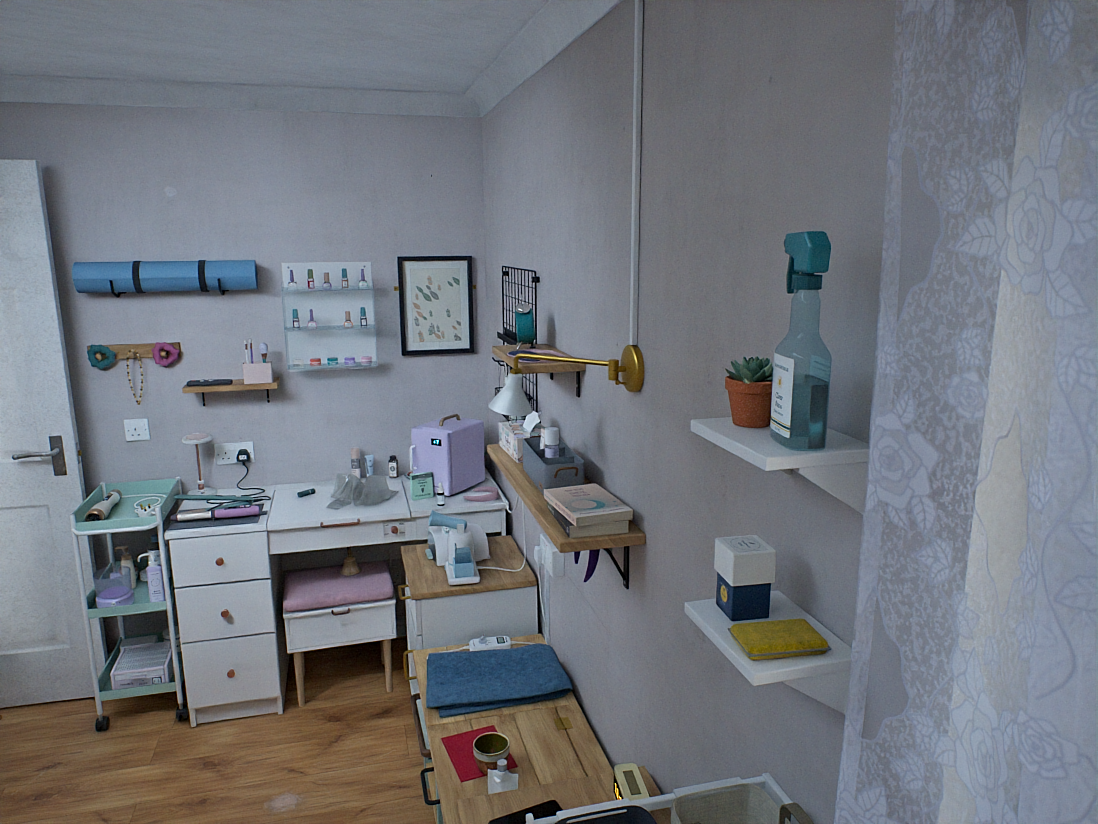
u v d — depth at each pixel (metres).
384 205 3.145
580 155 1.953
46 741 2.819
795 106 1.044
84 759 2.720
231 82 2.841
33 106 2.779
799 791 1.138
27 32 2.143
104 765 2.688
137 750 2.766
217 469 3.190
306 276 3.121
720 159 1.254
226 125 2.944
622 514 1.663
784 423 0.913
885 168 0.882
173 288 2.919
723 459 1.306
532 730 2.091
